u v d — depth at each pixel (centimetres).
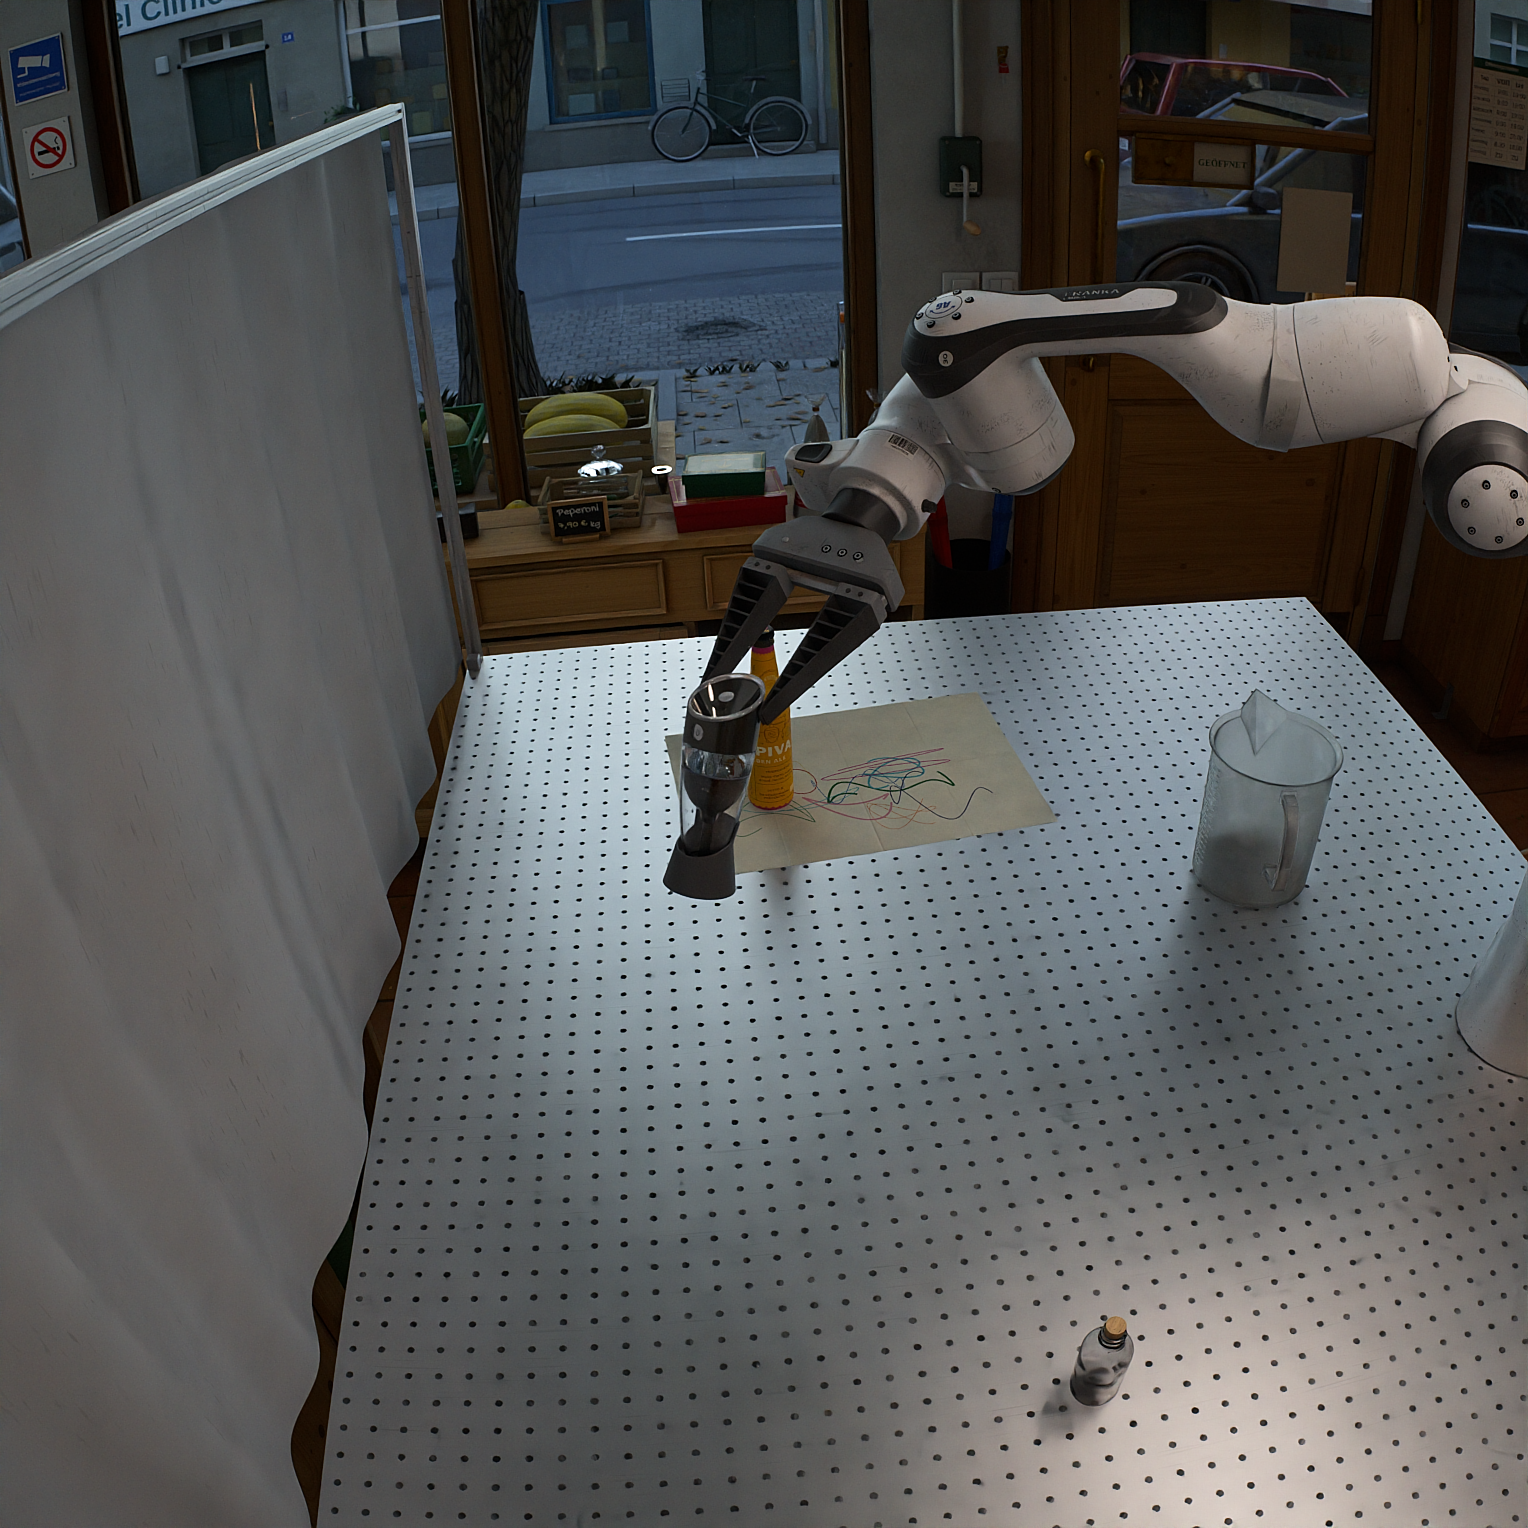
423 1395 85.2
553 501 238.3
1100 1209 98.1
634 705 168.7
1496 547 77.1
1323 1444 76.4
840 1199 101.1
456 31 236.1
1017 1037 115.7
